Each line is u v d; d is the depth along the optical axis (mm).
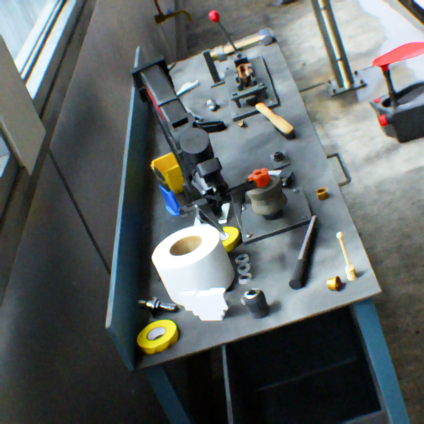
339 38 4680
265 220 1967
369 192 3726
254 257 1868
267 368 2431
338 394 2321
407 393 2587
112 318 1638
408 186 3650
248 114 2566
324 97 4819
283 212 1969
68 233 2070
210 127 2556
